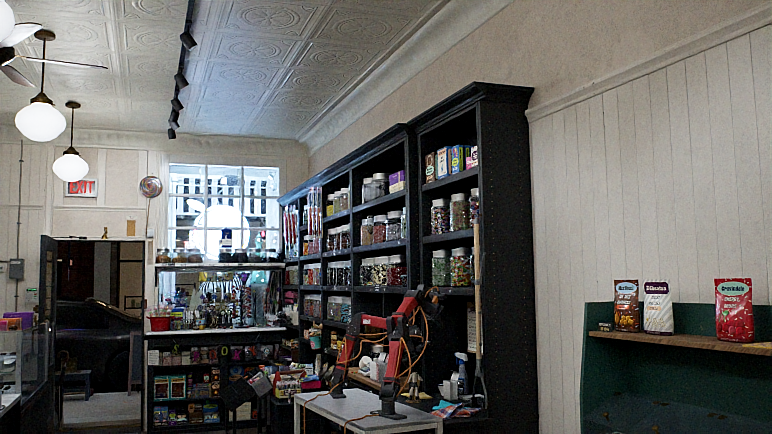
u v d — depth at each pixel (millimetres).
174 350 6857
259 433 6383
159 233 7175
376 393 4122
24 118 4010
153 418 6918
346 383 4734
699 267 2264
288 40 4469
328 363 5667
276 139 7573
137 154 7214
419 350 3458
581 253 2894
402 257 4325
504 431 3111
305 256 6504
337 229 5619
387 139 4256
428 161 3854
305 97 5876
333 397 3527
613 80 2685
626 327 2425
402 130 4007
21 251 6686
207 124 6818
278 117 6575
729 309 1995
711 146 2225
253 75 5214
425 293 3394
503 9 3569
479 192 3220
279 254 7547
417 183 3983
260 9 3943
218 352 7256
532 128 3283
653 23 2491
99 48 4529
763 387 1992
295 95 5805
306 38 4421
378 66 5045
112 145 7069
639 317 2401
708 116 2237
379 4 3907
